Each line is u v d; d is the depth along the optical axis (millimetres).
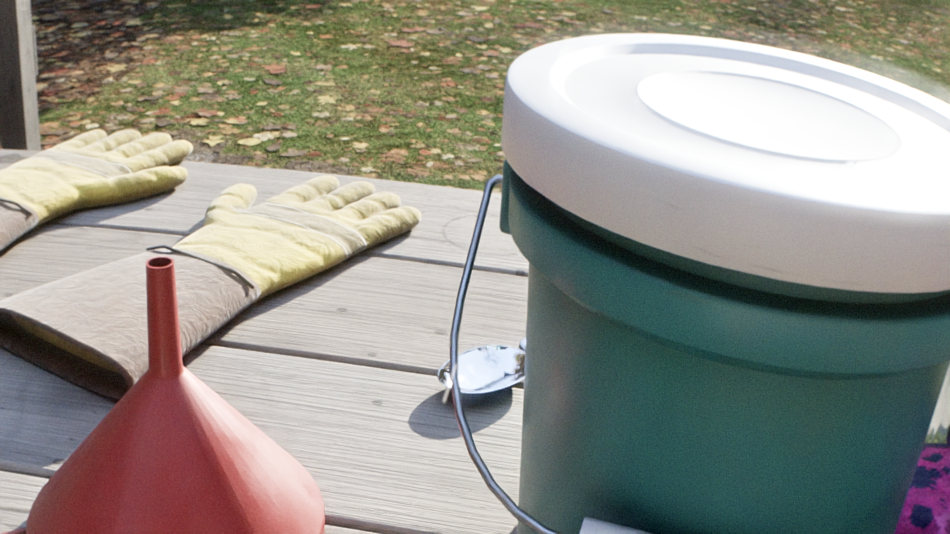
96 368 663
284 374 667
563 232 404
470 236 838
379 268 787
